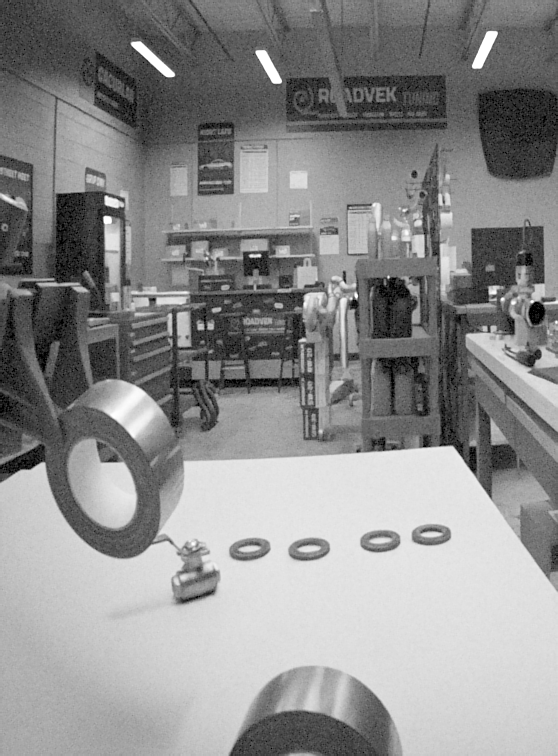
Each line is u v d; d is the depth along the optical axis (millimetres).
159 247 8932
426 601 783
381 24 9312
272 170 9114
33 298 525
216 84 9077
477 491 1189
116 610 732
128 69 8263
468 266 5176
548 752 501
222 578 840
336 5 8505
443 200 5075
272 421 5421
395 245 3987
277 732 364
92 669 604
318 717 364
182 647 664
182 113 9019
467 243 9334
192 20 8621
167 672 614
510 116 9307
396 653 667
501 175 9410
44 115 5976
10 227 550
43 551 880
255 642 685
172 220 8947
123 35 8057
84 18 6856
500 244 3872
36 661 603
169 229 8665
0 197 542
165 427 532
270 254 8974
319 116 9189
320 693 382
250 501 1151
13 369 498
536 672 620
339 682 399
